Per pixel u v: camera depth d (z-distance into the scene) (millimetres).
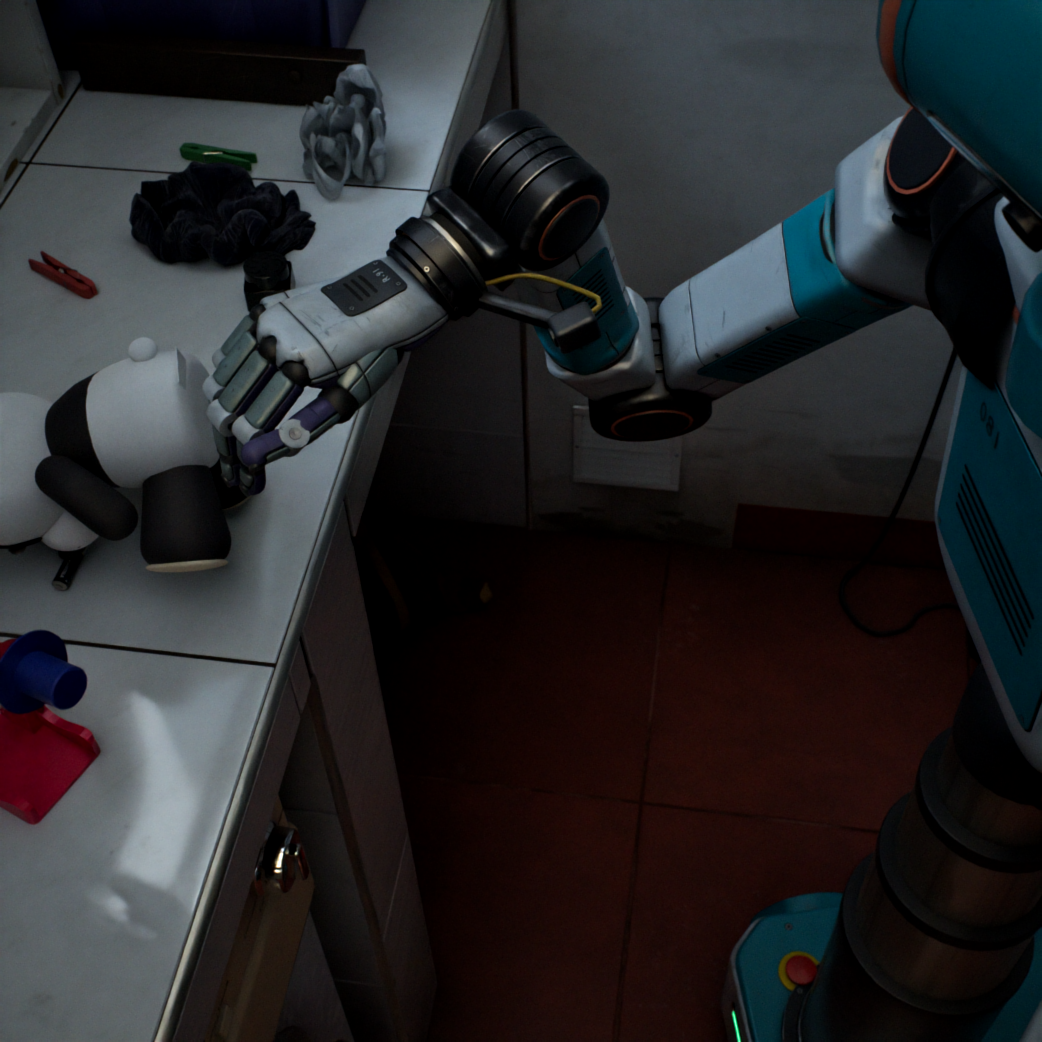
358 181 1235
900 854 1081
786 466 1985
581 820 1847
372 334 755
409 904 1443
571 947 1731
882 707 1949
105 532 842
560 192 762
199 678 887
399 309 763
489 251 772
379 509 2205
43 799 829
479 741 1931
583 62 1537
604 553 2147
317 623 956
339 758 1062
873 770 1884
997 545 775
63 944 772
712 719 1944
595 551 2150
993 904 1026
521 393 1955
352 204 1213
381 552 1994
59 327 1116
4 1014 747
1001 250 706
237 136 1286
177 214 1164
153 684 885
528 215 766
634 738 1928
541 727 1944
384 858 1282
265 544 960
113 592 936
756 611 2065
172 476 866
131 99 1333
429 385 1970
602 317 931
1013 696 788
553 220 772
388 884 1315
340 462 1010
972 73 546
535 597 2095
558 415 1977
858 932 1187
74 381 1074
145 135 1292
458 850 1823
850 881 1218
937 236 767
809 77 1509
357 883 1205
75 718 870
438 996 1695
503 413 1992
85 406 862
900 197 811
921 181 789
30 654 709
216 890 794
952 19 550
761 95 1535
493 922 1756
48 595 936
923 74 578
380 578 1960
